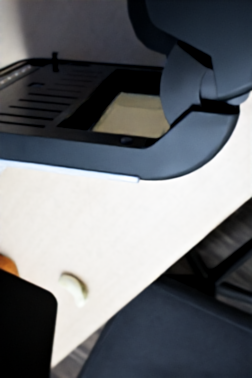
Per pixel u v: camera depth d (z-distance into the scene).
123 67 0.223
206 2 0.103
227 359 0.708
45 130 0.139
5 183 0.287
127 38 0.221
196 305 0.679
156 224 0.274
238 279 1.192
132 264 0.295
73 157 0.133
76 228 0.291
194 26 0.106
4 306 0.082
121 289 0.309
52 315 0.089
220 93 0.113
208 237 1.148
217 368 0.728
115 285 0.308
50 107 0.160
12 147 0.136
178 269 1.225
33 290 0.089
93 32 0.224
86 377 0.835
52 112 0.155
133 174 0.131
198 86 0.116
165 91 0.119
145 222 0.275
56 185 0.278
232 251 1.151
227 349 0.697
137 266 0.295
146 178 0.131
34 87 0.184
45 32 0.230
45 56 0.236
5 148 0.137
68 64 0.227
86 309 0.328
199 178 0.251
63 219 0.290
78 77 0.202
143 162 0.128
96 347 0.790
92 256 0.300
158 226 0.274
